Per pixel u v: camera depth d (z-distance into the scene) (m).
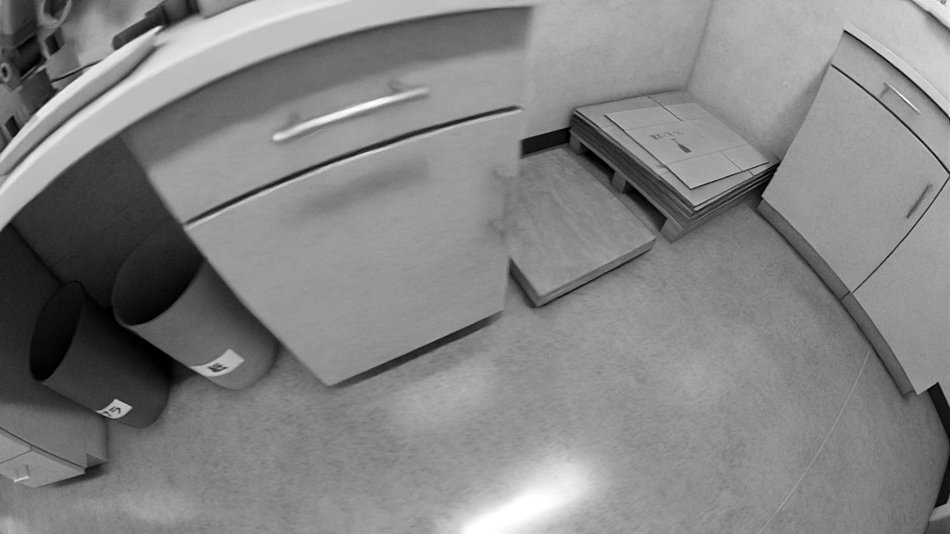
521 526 0.641
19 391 0.335
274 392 0.813
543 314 0.967
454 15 0.310
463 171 0.481
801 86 0.985
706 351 0.882
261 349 0.798
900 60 0.400
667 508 0.638
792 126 1.111
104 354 0.537
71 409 0.531
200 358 0.632
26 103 0.193
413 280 0.605
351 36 0.281
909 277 0.603
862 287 0.808
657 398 0.810
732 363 0.853
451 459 0.736
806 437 0.683
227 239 0.364
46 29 0.248
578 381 0.849
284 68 0.270
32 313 0.475
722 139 1.235
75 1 0.257
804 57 0.904
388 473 0.711
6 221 0.137
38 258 0.544
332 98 0.319
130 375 0.621
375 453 0.738
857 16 0.581
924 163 0.458
